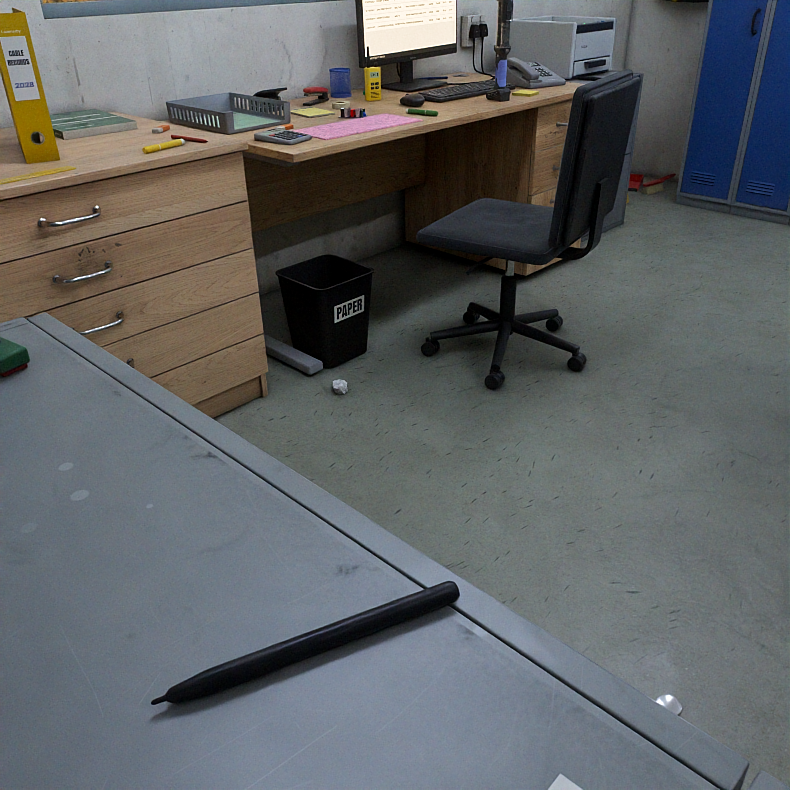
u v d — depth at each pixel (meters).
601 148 2.066
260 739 0.291
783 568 1.658
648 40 4.319
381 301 3.000
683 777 0.274
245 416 2.256
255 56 2.696
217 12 2.537
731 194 3.871
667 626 1.521
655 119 4.461
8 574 0.373
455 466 2.014
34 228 1.662
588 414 2.231
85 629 0.341
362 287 2.453
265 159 2.195
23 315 1.710
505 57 2.663
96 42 2.293
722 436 2.116
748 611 1.551
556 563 1.685
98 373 0.555
